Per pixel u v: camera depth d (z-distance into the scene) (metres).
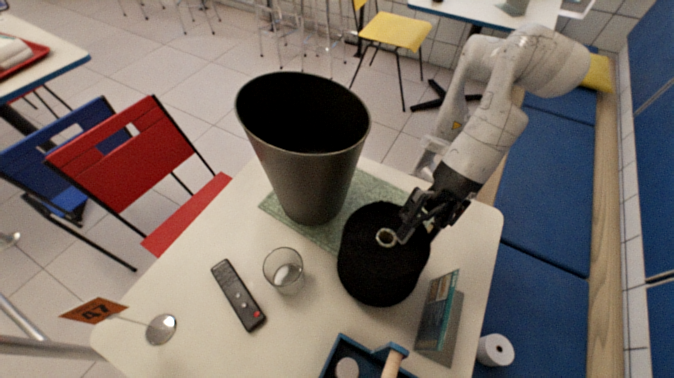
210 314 0.575
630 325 0.865
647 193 0.954
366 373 0.512
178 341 0.546
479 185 0.411
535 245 0.978
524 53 0.337
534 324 0.832
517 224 1.025
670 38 1.218
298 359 0.529
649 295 0.782
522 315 0.847
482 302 0.590
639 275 0.913
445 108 0.736
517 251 0.966
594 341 0.855
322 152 0.672
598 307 0.911
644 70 1.301
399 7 2.228
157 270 0.628
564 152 1.232
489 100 0.377
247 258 0.644
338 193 0.569
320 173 0.473
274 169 0.503
